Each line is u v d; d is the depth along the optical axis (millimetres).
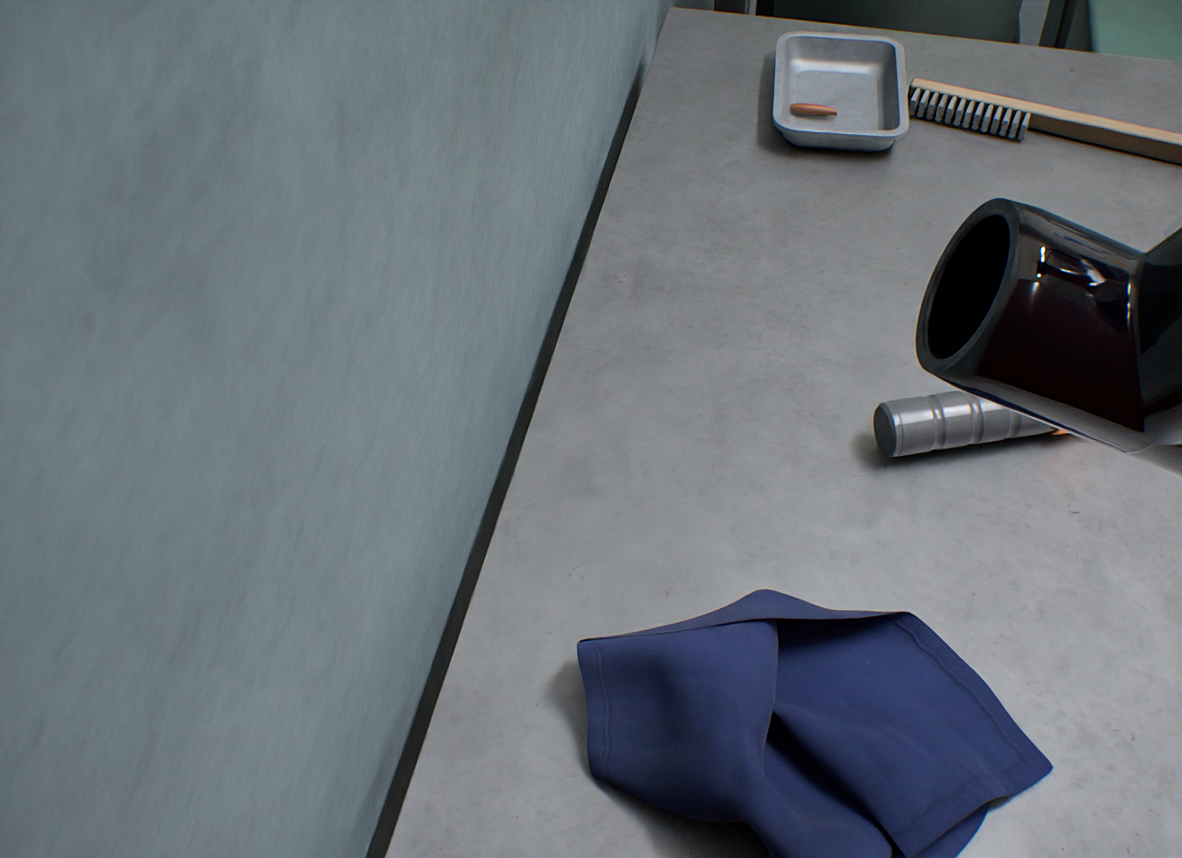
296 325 375
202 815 359
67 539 270
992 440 607
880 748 492
